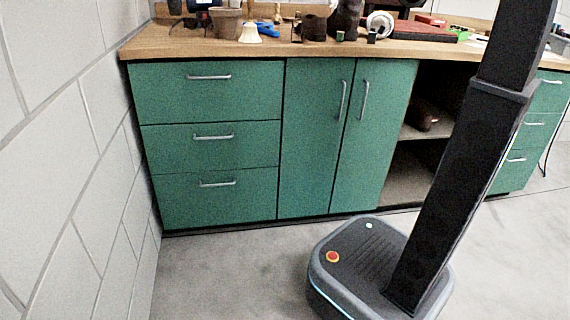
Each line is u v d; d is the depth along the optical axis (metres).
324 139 1.204
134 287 0.938
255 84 1.024
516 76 0.489
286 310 1.124
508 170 1.545
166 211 1.262
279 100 1.073
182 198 1.239
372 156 1.300
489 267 1.307
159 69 0.937
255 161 1.202
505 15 0.468
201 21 1.131
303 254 1.356
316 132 1.178
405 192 1.602
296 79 1.041
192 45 0.917
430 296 0.917
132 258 0.952
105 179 0.782
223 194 1.267
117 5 0.917
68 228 0.567
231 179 1.230
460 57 1.089
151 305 1.106
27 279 0.414
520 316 1.083
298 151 1.213
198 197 1.251
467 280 1.248
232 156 1.169
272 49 0.954
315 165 1.270
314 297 1.059
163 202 1.232
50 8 0.517
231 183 1.195
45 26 0.503
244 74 0.997
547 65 1.182
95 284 0.659
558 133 2.419
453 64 1.536
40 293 0.444
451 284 0.957
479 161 0.580
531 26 0.442
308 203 1.389
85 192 0.658
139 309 0.959
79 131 0.646
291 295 1.179
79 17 0.646
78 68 0.646
